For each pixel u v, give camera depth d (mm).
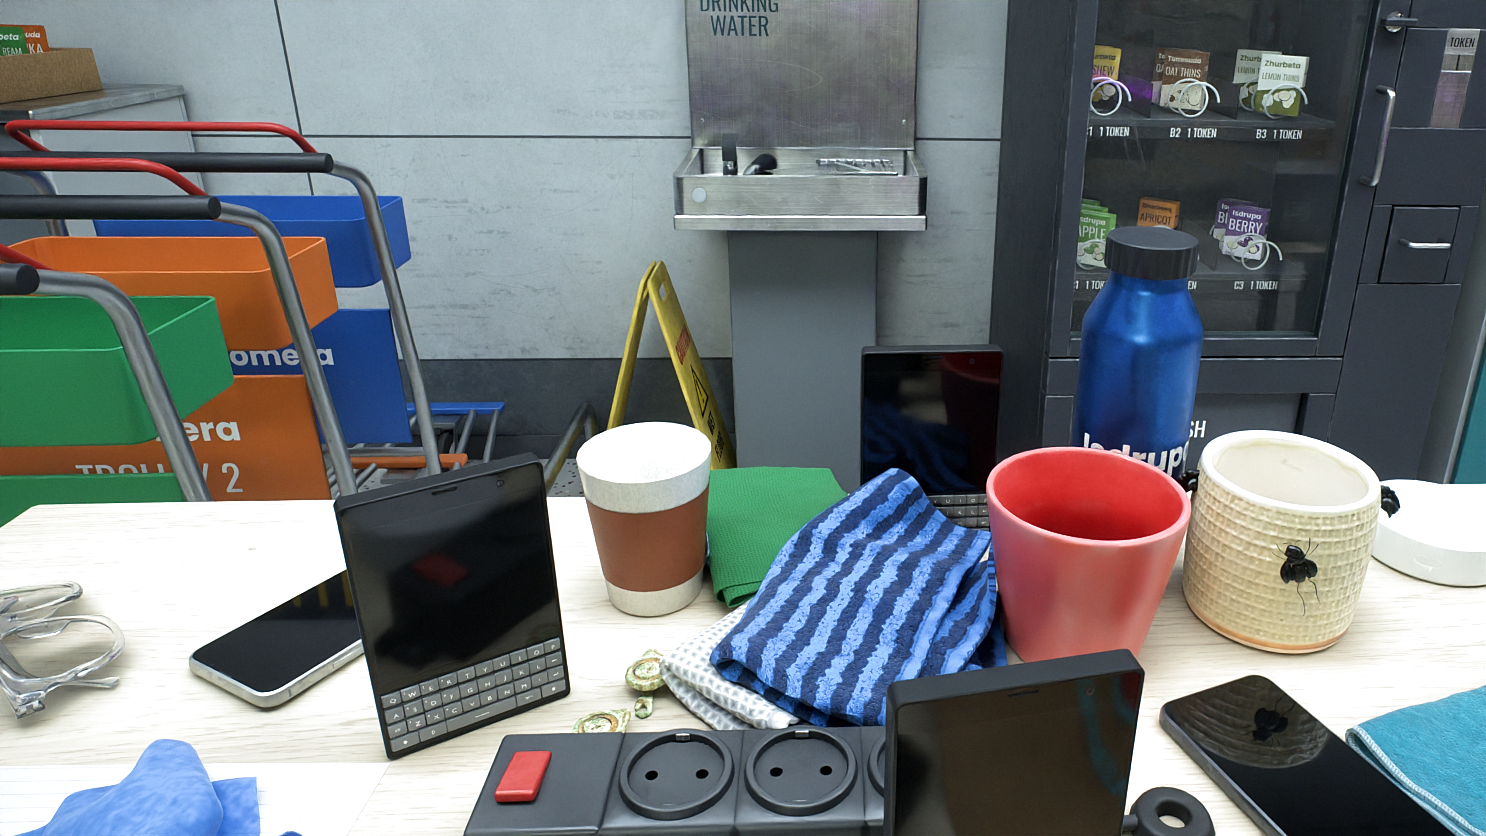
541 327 2637
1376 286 1964
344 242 1650
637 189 2520
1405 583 620
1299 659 549
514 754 416
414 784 453
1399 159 1871
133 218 1191
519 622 481
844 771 414
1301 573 524
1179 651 554
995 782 335
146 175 2225
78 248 1518
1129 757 345
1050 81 1943
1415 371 2038
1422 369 2037
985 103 2496
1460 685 530
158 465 1461
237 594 586
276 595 585
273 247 1315
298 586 594
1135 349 547
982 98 2491
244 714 493
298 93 2383
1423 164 1878
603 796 399
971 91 2483
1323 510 517
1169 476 545
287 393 1433
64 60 2114
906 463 628
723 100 2403
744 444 2532
